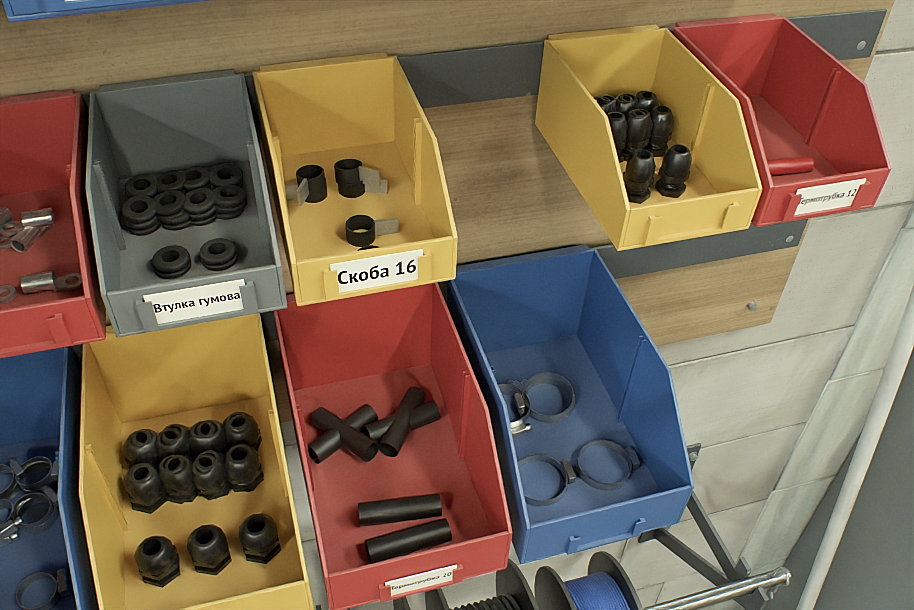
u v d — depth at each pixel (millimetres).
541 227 783
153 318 491
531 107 689
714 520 1350
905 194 932
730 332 1011
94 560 584
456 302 750
